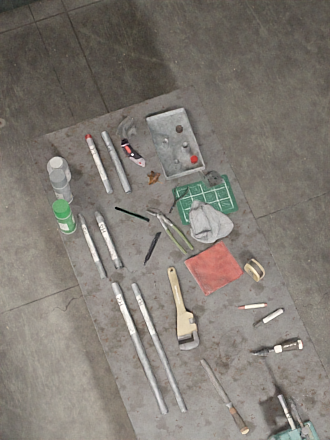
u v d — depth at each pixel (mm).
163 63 5240
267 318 3734
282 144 5053
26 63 5229
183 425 3583
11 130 5066
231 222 3891
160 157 4019
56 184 3759
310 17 5370
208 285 3794
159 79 5200
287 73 5224
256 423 3589
